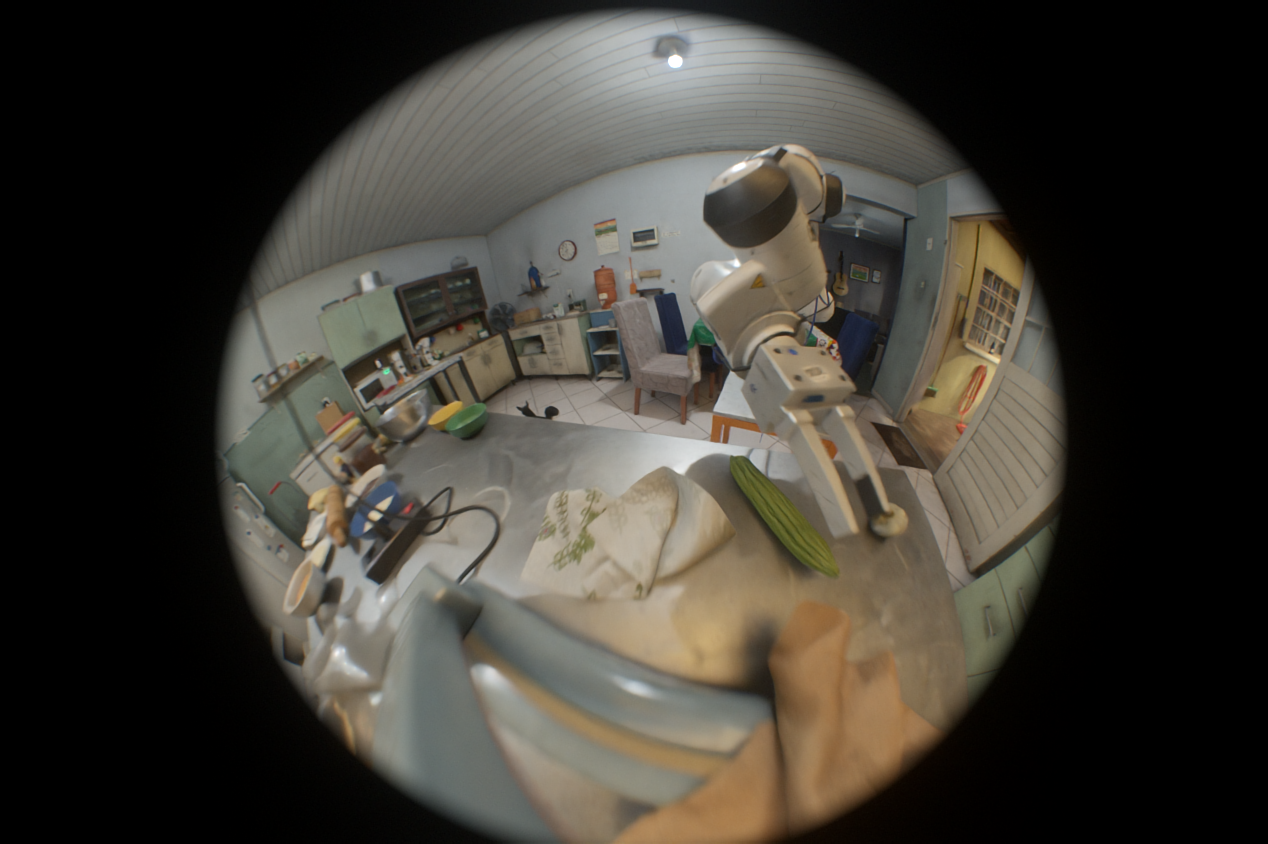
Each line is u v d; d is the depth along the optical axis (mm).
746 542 216
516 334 2706
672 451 347
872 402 1819
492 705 64
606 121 654
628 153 1112
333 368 959
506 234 2151
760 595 169
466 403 2411
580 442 392
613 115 598
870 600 125
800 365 141
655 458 339
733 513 248
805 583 165
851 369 1056
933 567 109
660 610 175
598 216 1810
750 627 147
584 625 167
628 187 1519
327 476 781
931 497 810
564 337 2502
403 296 1370
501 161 807
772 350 150
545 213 1879
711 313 157
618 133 809
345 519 215
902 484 212
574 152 978
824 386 130
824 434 534
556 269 2369
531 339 3137
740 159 1029
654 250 1930
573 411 2248
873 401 1832
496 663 86
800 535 175
